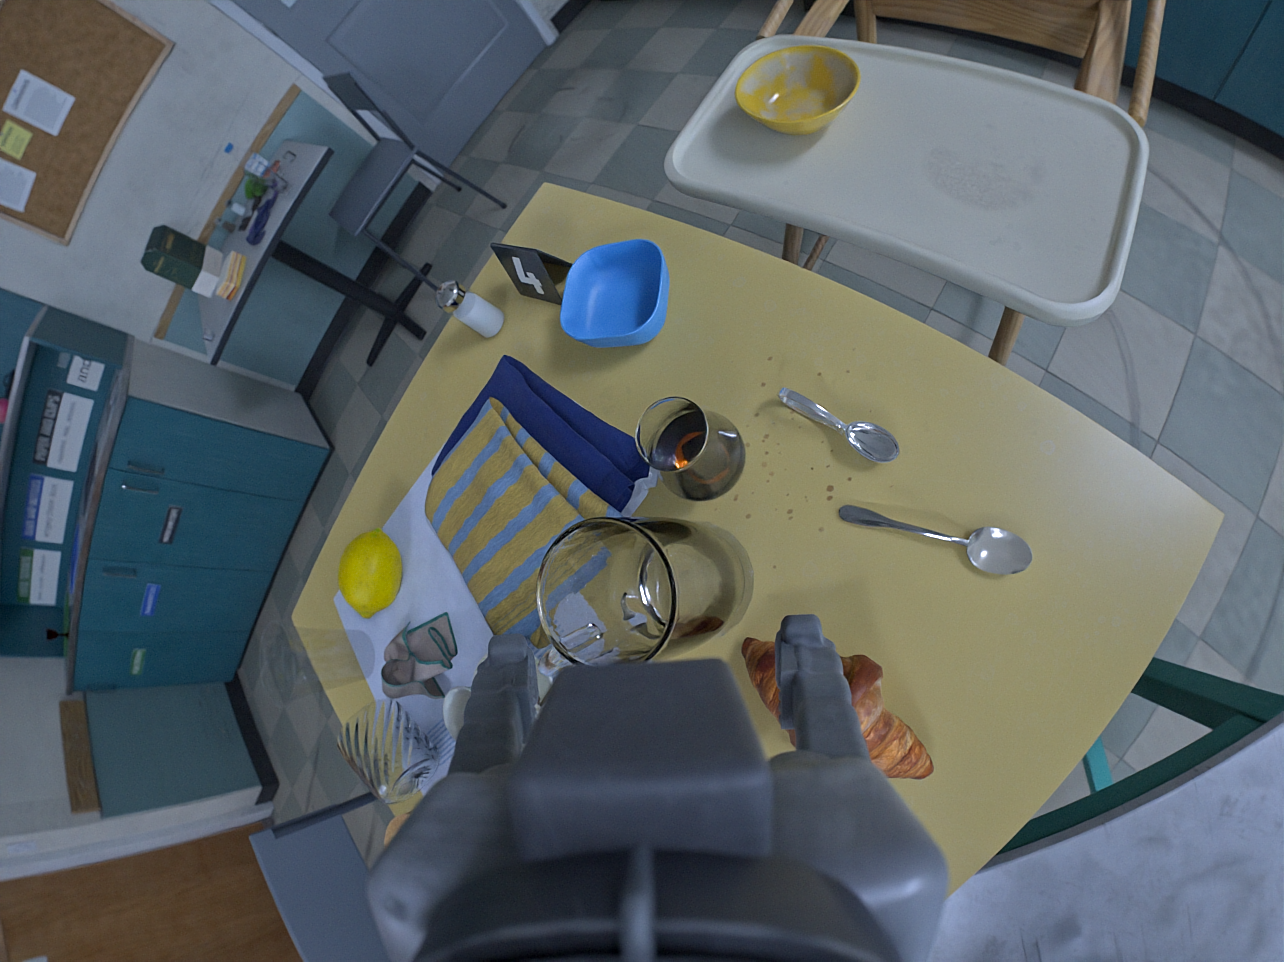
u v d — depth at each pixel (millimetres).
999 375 269
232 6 1015
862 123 351
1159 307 649
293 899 472
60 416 1261
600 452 390
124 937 823
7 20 520
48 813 864
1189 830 144
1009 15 343
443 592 466
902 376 304
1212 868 121
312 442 1803
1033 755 205
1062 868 188
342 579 447
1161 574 187
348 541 569
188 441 1361
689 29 1520
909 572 276
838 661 135
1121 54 234
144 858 1143
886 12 456
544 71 1909
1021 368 809
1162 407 629
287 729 1775
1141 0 465
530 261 429
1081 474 229
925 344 300
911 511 284
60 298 1109
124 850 1089
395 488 540
